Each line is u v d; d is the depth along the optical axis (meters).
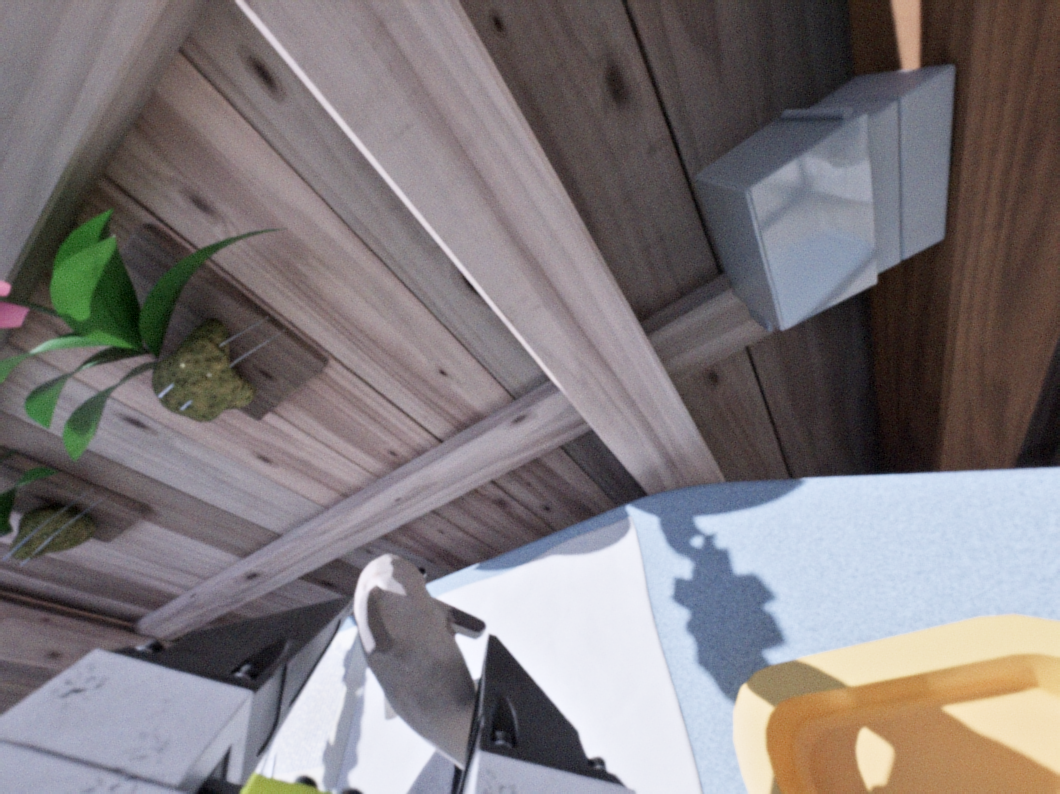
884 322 0.368
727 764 0.229
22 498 0.538
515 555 0.441
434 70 0.181
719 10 0.259
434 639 0.131
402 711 0.121
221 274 0.361
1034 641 0.159
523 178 0.213
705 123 0.302
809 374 0.483
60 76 0.236
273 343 0.393
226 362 0.348
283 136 0.293
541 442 0.486
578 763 0.093
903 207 0.241
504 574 0.431
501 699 0.112
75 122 0.252
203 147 0.295
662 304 0.407
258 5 0.163
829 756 0.204
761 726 0.192
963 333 0.298
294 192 0.319
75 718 0.074
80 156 0.266
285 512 0.622
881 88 0.220
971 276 0.265
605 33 0.264
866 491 0.277
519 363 0.448
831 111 0.219
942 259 0.269
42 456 0.509
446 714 0.124
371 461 0.549
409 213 0.335
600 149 0.310
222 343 0.348
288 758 0.444
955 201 0.237
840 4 0.260
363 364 0.438
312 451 0.529
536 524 0.685
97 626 0.787
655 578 0.328
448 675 0.127
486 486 0.602
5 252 0.303
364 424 0.500
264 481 0.567
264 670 0.102
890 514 0.260
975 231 0.244
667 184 0.330
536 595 0.388
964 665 0.168
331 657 0.517
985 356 0.315
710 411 0.518
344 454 0.537
